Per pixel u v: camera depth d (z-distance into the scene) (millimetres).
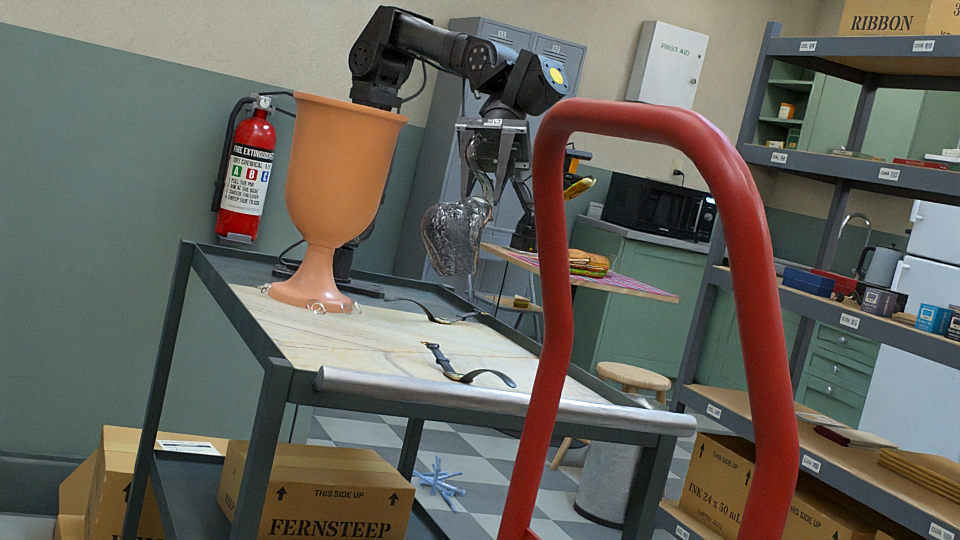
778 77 6699
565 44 5721
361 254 6011
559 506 3864
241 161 2751
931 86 3418
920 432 4637
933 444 4564
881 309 2922
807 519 3046
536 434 925
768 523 644
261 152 2757
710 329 6224
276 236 2925
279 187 2905
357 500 1682
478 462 4179
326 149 1537
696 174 6664
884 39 2988
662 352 6127
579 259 4487
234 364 2948
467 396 1113
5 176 2665
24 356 2756
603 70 6322
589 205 6370
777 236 6765
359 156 1545
